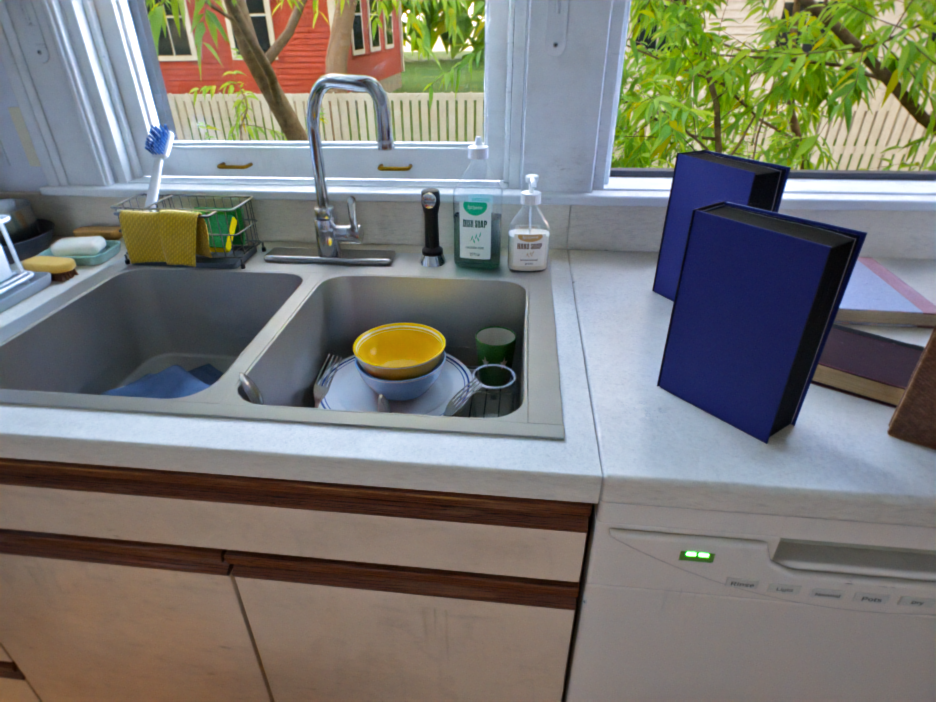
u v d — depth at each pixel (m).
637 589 0.674
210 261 1.079
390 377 0.864
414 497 0.628
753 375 0.586
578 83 0.966
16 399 0.691
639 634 0.715
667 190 1.055
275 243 1.178
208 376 1.066
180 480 0.661
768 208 0.763
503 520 0.635
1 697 1.023
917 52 1.936
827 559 0.619
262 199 1.122
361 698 0.870
